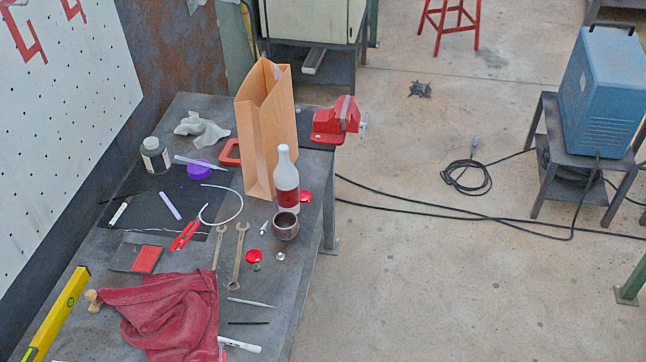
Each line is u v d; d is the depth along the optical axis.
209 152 2.069
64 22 1.555
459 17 4.261
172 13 2.262
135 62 2.017
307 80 3.551
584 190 2.913
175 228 1.806
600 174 2.998
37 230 1.551
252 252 1.719
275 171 1.724
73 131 1.660
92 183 1.835
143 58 2.071
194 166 1.971
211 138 2.110
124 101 1.930
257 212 1.857
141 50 2.049
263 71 1.834
